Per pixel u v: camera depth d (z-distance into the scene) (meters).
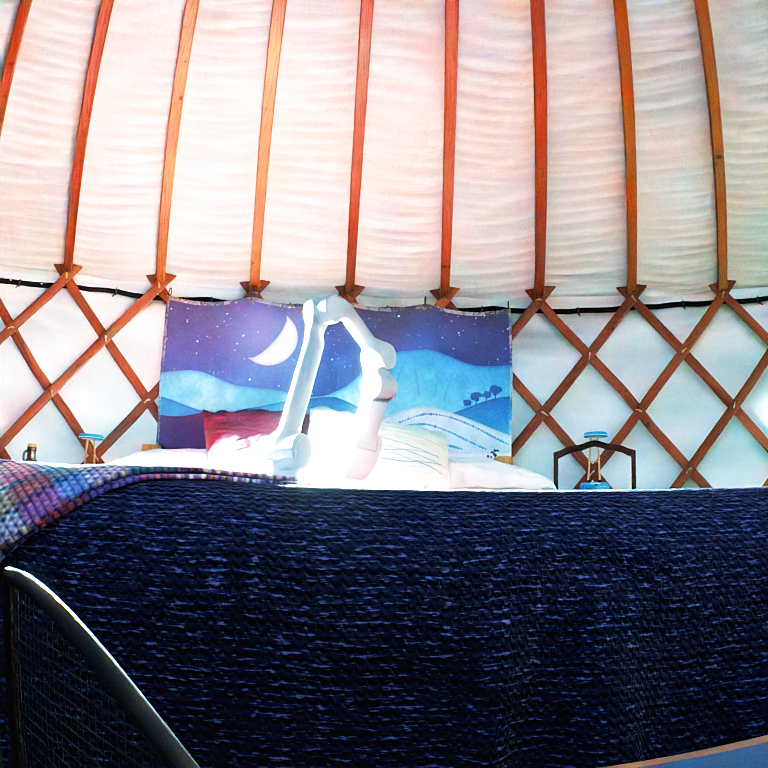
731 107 1.992
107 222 2.513
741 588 0.676
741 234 2.434
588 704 0.615
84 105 2.033
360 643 0.631
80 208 2.439
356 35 2.006
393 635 0.636
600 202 2.489
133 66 1.991
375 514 0.704
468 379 2.789
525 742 0.630
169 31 1.914
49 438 2.572
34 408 2.517
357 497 0.733
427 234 2.710
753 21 1.697
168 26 1.898
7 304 2.558
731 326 2.664
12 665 0.251
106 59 1.947
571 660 0.639
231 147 2.322
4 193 2.277
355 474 1.720
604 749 0.596
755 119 1.993
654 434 2.682
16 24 1.698
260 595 0.634
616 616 0.650
